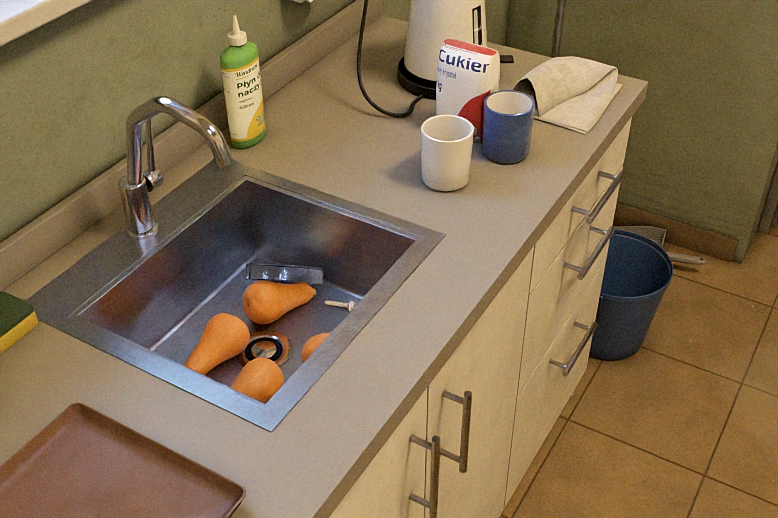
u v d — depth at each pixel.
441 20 1.635
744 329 2.506
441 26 1.641
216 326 1.373
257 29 1.658
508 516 2.052
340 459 1.073
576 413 2.281
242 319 1.475
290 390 1.154
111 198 1.440
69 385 1.166
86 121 1.369
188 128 1.548
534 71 1.648
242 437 1.099
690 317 2.544
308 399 1.145
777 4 2.268
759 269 2.699
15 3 1.167
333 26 1.838
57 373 1.182
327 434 1.102
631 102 1.700
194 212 1.444
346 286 1.524
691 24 2.404
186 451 1.084
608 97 1.700
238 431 1.107
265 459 1.074
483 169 1.534
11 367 1.191
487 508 1.808
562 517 2.049
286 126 1.644
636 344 2.397
